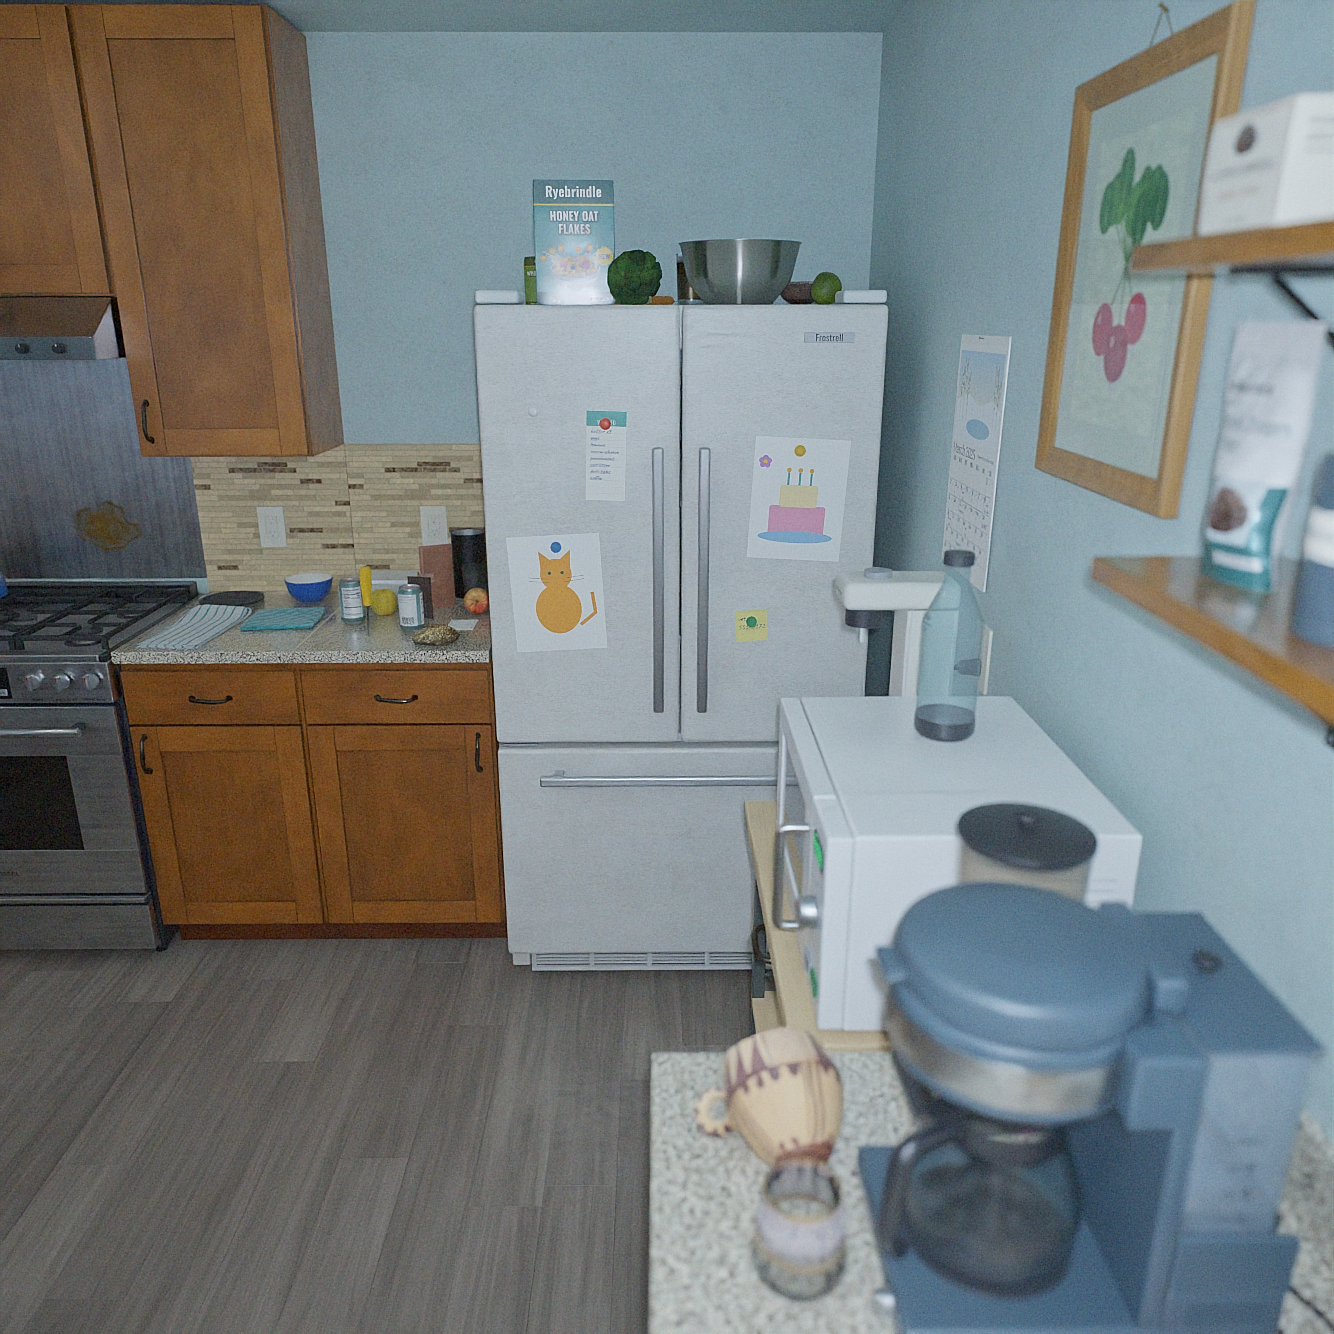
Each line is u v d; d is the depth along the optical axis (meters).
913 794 1.334
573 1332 1.895
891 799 1.320
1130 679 1.374
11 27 2.527
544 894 2.762
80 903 2.906
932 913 0.874
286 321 2.742
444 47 2.838
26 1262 2.037
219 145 2.618
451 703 2.764
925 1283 0.886
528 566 2.486
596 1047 2.635
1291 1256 0.818
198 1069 2.559
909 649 1.730
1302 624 0.756
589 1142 2.331
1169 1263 0.820
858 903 1.252
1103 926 0.856
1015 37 1.801
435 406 3.132
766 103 2.887
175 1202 2.175
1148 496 1.278
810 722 1.579
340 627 2.907
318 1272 2.015
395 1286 1.986
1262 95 1.072
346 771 2.831
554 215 2.505
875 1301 0.882
